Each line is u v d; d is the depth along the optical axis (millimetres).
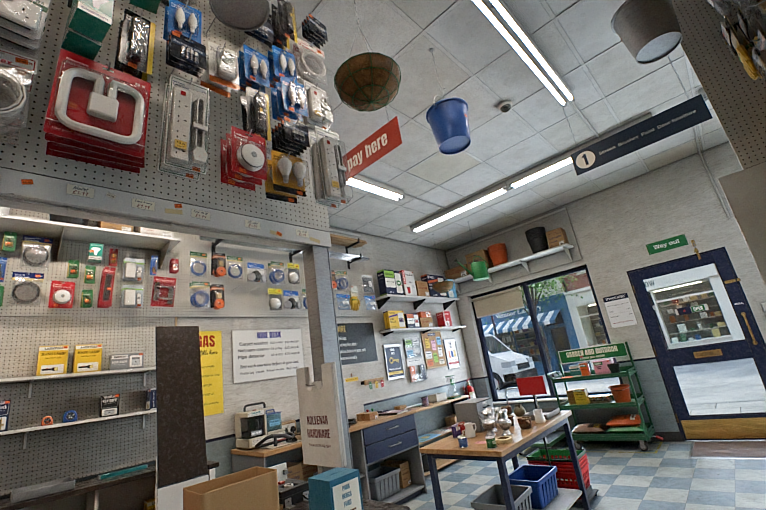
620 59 2708
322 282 1740
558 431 5021
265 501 1044
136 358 2819
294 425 3600
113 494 2557
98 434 2616
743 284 4006
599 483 3436
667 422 4340
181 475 2331
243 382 3497
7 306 2477
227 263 3739
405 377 5094
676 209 4513
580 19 2314
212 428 3186
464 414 2908
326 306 1713
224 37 1759
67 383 2582
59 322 2655
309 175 1882
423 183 4175
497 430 2755
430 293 5692
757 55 1361
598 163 2884
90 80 1090
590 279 5207
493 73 2675
